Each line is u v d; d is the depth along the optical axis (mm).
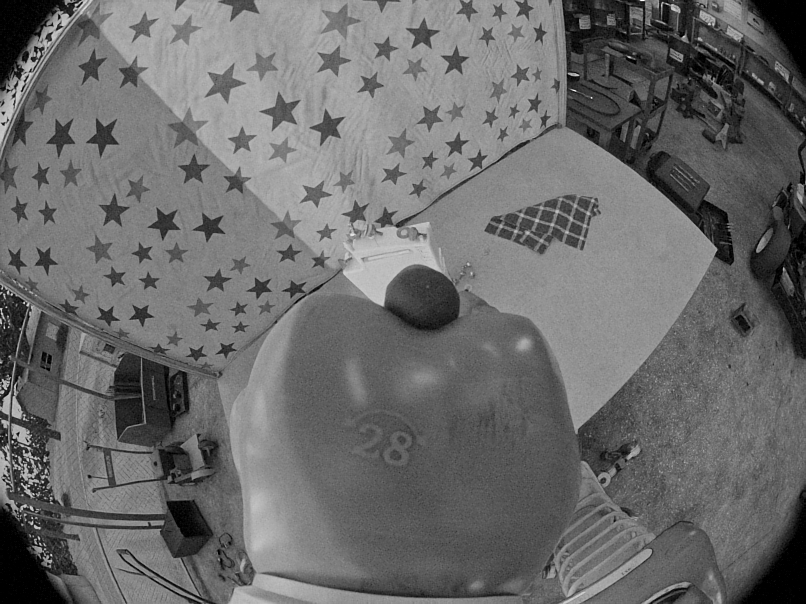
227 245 615
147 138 315
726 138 1049
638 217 634
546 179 786
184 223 501
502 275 714
